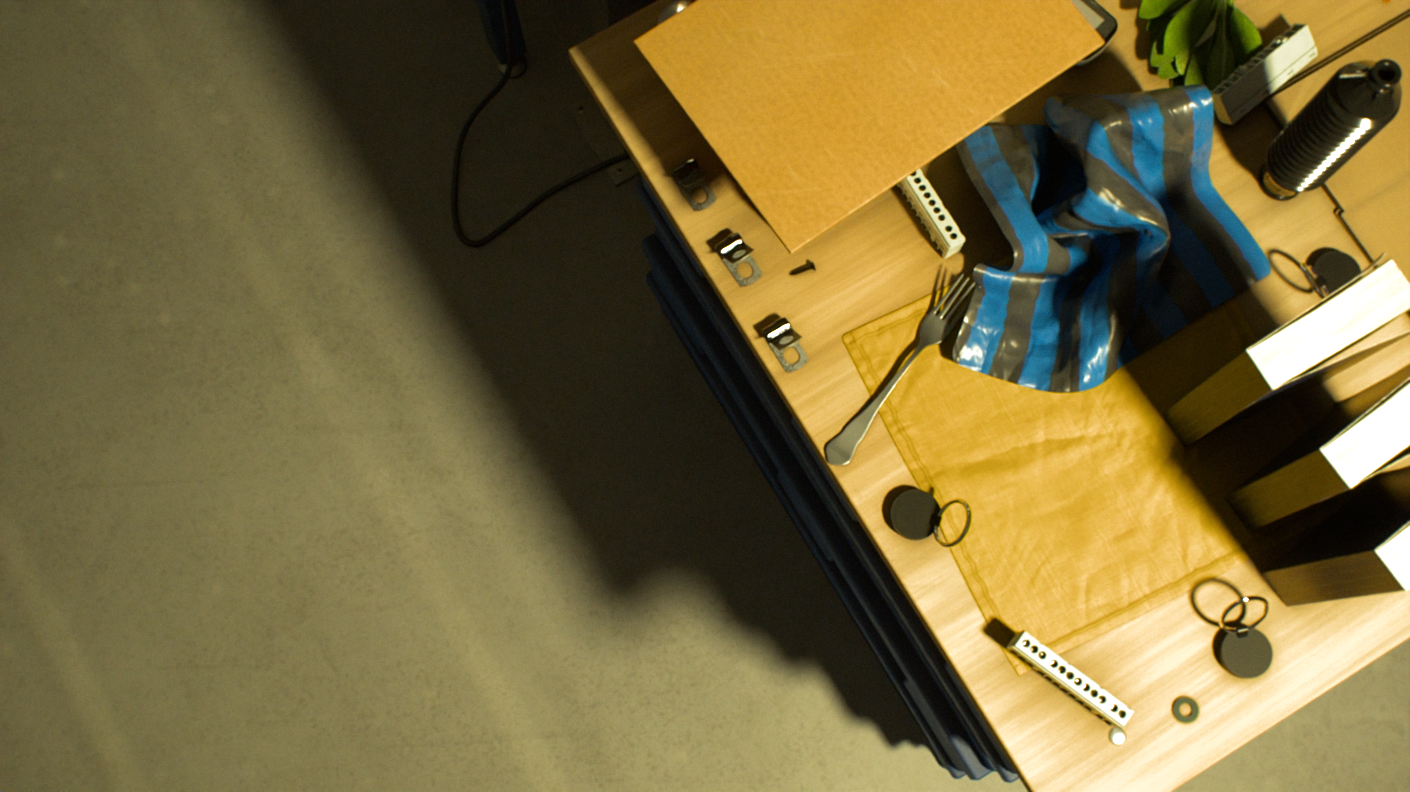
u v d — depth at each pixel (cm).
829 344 113.1
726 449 184.7
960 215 115.4
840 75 107.4
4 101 193.6
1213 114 108.8
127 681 178.1
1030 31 108.3
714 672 178.9
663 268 160.2
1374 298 95.4
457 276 189.1
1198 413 106.0
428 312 188.1
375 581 180.9
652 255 160.6
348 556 181.5
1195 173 114.6
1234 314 113.7
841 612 180.6
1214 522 110.4
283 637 179.4
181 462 183.8
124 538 181.8
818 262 114.5
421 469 183.9
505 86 194.6
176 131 192.9
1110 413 112.1
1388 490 104.9
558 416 185.4
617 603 180.6
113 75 194.5
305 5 196.8
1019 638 105.6
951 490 110.7
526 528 182.4
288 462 183.9
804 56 107.7
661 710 177.9
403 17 196.6
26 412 185.0
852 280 114.2
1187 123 108.7
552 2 197.2
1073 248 110.9
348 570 181.2
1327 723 178.3
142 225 190.2
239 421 184.9
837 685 178.7
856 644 179.8
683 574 181.4
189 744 176.7
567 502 183.1
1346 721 178.3
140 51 195.2
